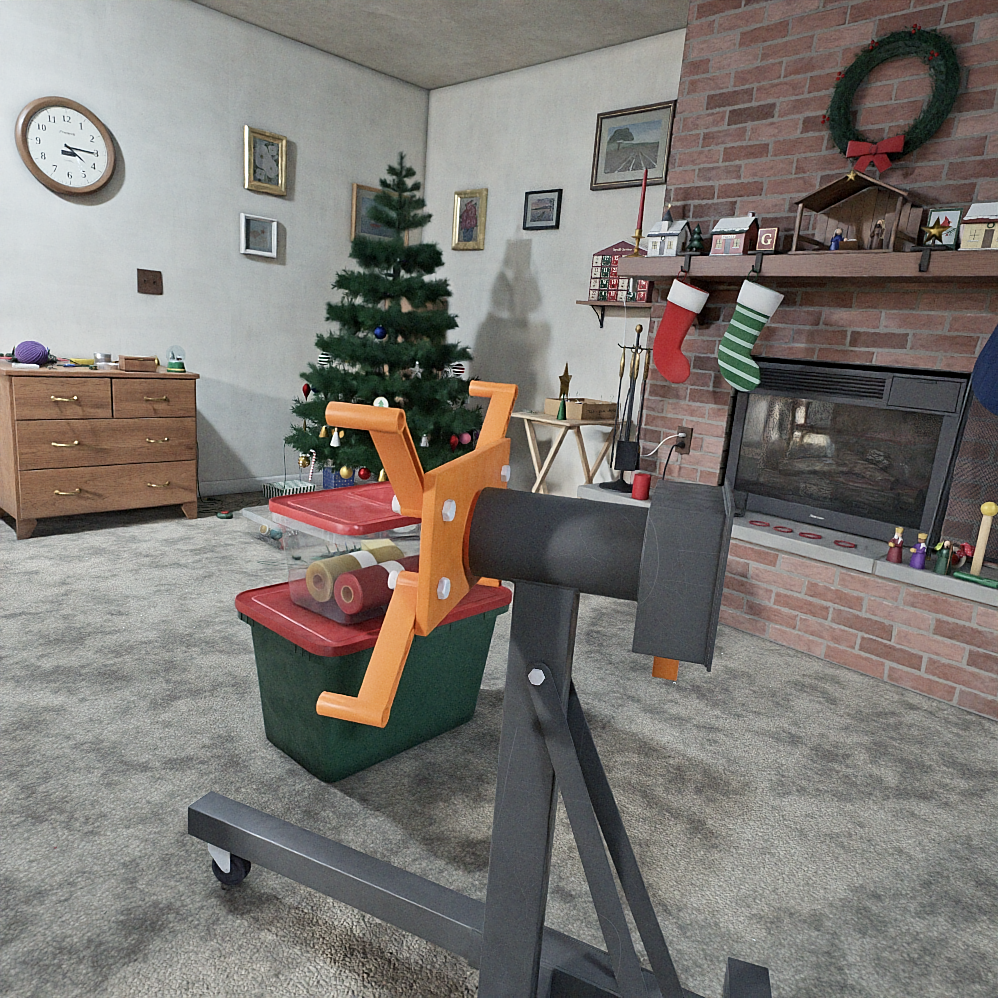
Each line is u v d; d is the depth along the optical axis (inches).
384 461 27.60
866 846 66.28
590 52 154.30
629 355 154.71
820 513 114.82
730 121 118.14
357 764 70.13
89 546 128.62
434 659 73.62
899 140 99.44
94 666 87.23
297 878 51.55
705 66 120.22
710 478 126.36
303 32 157.21
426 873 58.56
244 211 161.86
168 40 145.47
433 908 47.28
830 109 106.40
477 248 180.54
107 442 135.14
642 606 30.52
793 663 103.48
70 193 138.03
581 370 163.66
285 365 175.76
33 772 67.43
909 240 100.31
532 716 34.67
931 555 103.49
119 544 130.79
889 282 103.93
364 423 25.73
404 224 147.70
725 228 112.40
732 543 113.68
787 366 116.10
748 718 87.04
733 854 63.66
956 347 99.98
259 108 159.79
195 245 156.24
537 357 172.06
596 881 34.41
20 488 127.25
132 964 48.95
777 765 77.74
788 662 103.69
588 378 162.56
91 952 49.64
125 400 135.78
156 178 148.65
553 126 162.55
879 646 100.48
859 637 102.24
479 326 184.08
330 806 65.54
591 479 152.71
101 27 137.66
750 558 111.90
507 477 38.80
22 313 137.80
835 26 106.70
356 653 64.30
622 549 31.43
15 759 69.10
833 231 108.17
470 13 140.59
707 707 88.85
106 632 96.29
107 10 137.81
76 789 65.48
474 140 179.10
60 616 100.03
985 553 100.02
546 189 165.51
